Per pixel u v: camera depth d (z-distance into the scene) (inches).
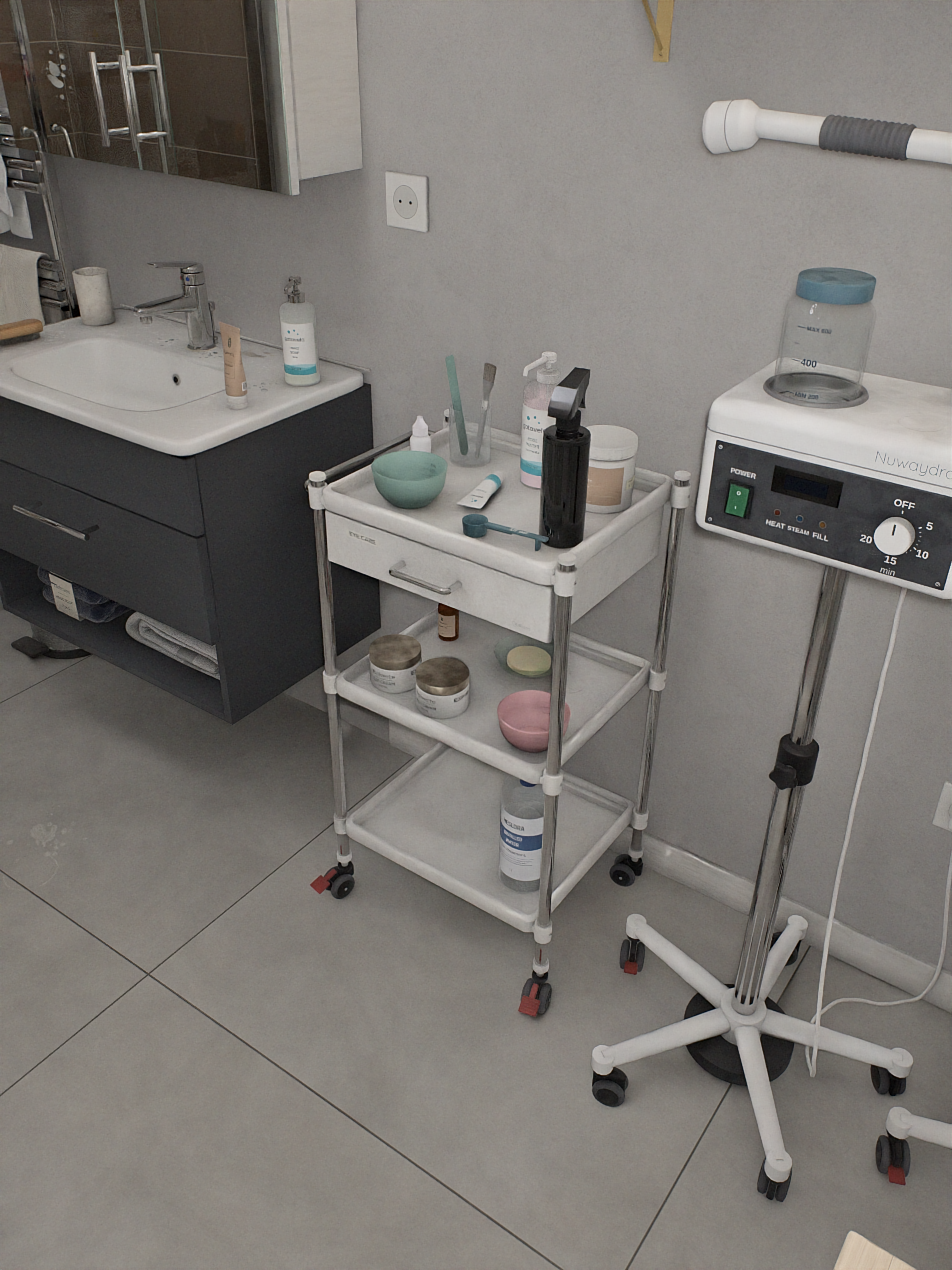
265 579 74.31
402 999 70.77
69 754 92.03
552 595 54.93
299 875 80.20
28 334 80.33
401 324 73.10
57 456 73.14
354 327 75.70
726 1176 60.89
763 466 44.92
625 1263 56.78
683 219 58.50
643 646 72.80
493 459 68.02
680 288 60.28
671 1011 70.30
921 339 54.03
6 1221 58.29
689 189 57.62
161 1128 62.86
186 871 80.41
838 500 43.61
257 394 71.96
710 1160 61.67
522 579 55.55
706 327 60.36
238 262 79.63
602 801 77.78
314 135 65.12
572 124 59.90
